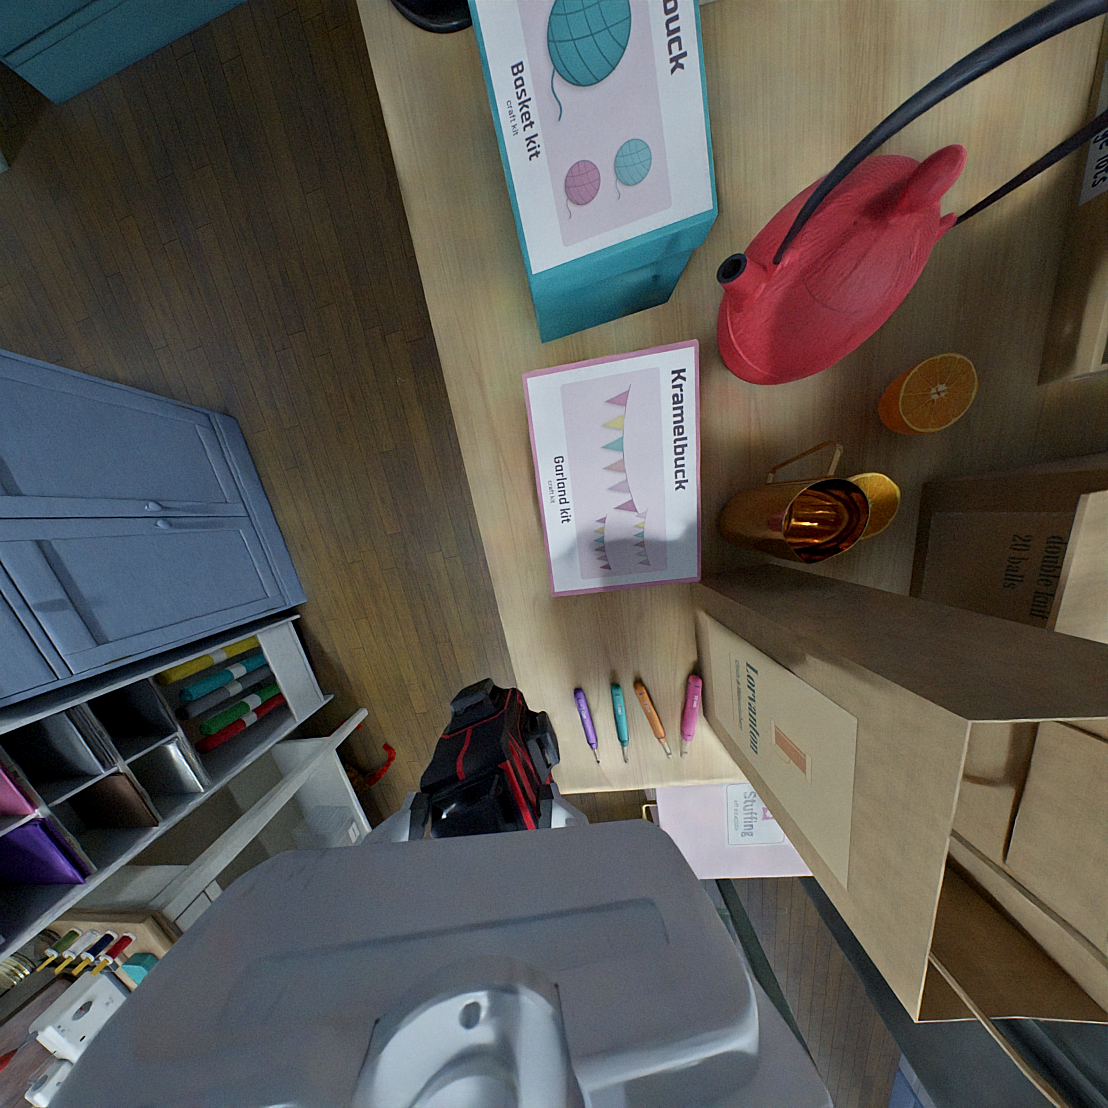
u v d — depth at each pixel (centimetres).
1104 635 14.9
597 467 23.3
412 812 15.0
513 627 37.0
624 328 27.7
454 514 112.4
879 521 27.1
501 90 18.0
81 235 98.7
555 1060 6.8
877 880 15.1
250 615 104.5
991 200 15.2
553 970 8.2
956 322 25.2
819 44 21.7
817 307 18.1
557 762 21.3
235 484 106.5
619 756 40.7
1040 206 22.8
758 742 24.8
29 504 63.3
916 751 12.0
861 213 15.6
